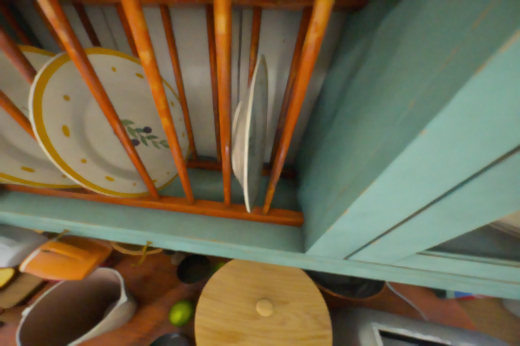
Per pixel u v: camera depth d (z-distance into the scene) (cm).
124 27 20.8
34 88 12.6
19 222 26.4
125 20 20.4
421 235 14.1
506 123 7.2
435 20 8.3
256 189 28.6
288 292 32.3
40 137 13.2
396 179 10.2
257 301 30.7
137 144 24.5
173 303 43.4
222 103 12.9
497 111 6.9
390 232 14.5
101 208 25.5
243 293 31.7
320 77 27.3
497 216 11.3
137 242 25.8
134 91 23.0
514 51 5.6
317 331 27.7
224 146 15.9
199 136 39.0
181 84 25.1
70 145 15.5
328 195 16.9
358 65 15.9
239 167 15.4
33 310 29.1
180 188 30.8
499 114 7.0
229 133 15.0
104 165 19.5
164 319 40.5
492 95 6.5
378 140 10.9
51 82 13.6
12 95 19.5
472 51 6.4
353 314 31.8
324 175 19.0
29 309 28.8
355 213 13.1
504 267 16.3
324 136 21.6
